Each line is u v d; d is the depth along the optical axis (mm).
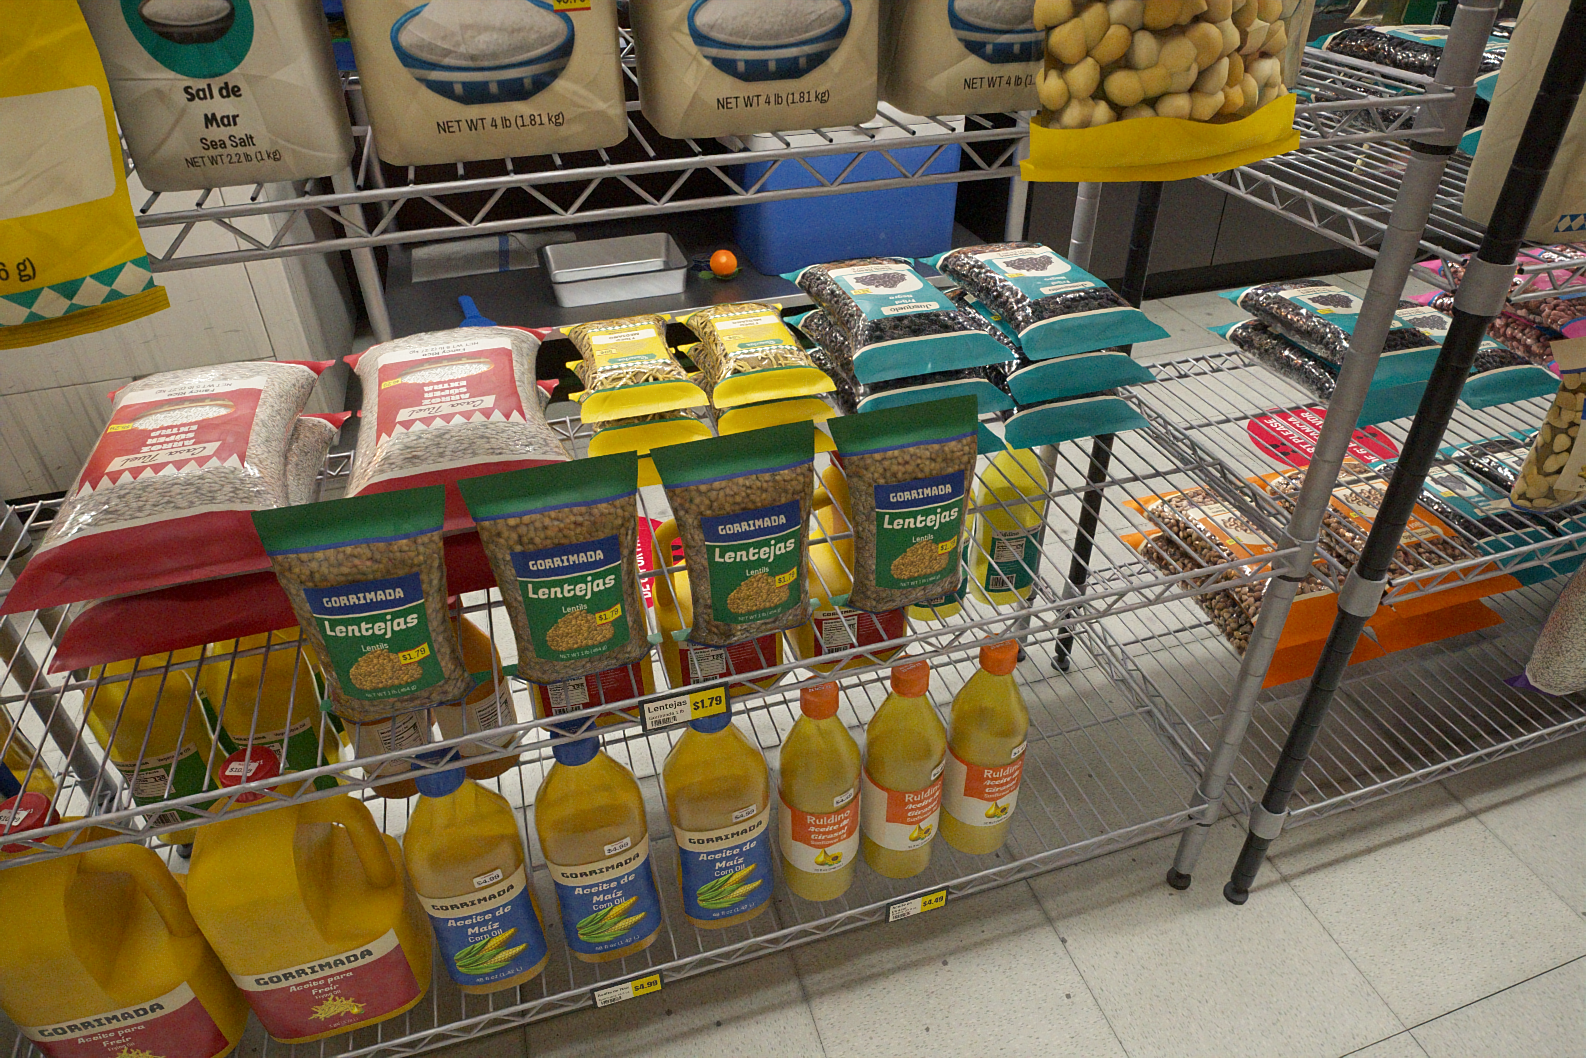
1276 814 1075
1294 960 1112
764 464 721
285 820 771
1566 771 1328
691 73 529
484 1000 1087
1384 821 1267
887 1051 1037
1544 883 1185
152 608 760
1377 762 1348
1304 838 1249
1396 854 1226
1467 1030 1040
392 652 673
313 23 474
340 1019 868
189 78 459
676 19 511
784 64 539
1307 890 1187
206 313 1679
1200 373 1288
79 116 404
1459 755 1355
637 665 1157
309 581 645
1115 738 1393
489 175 2504
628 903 901
